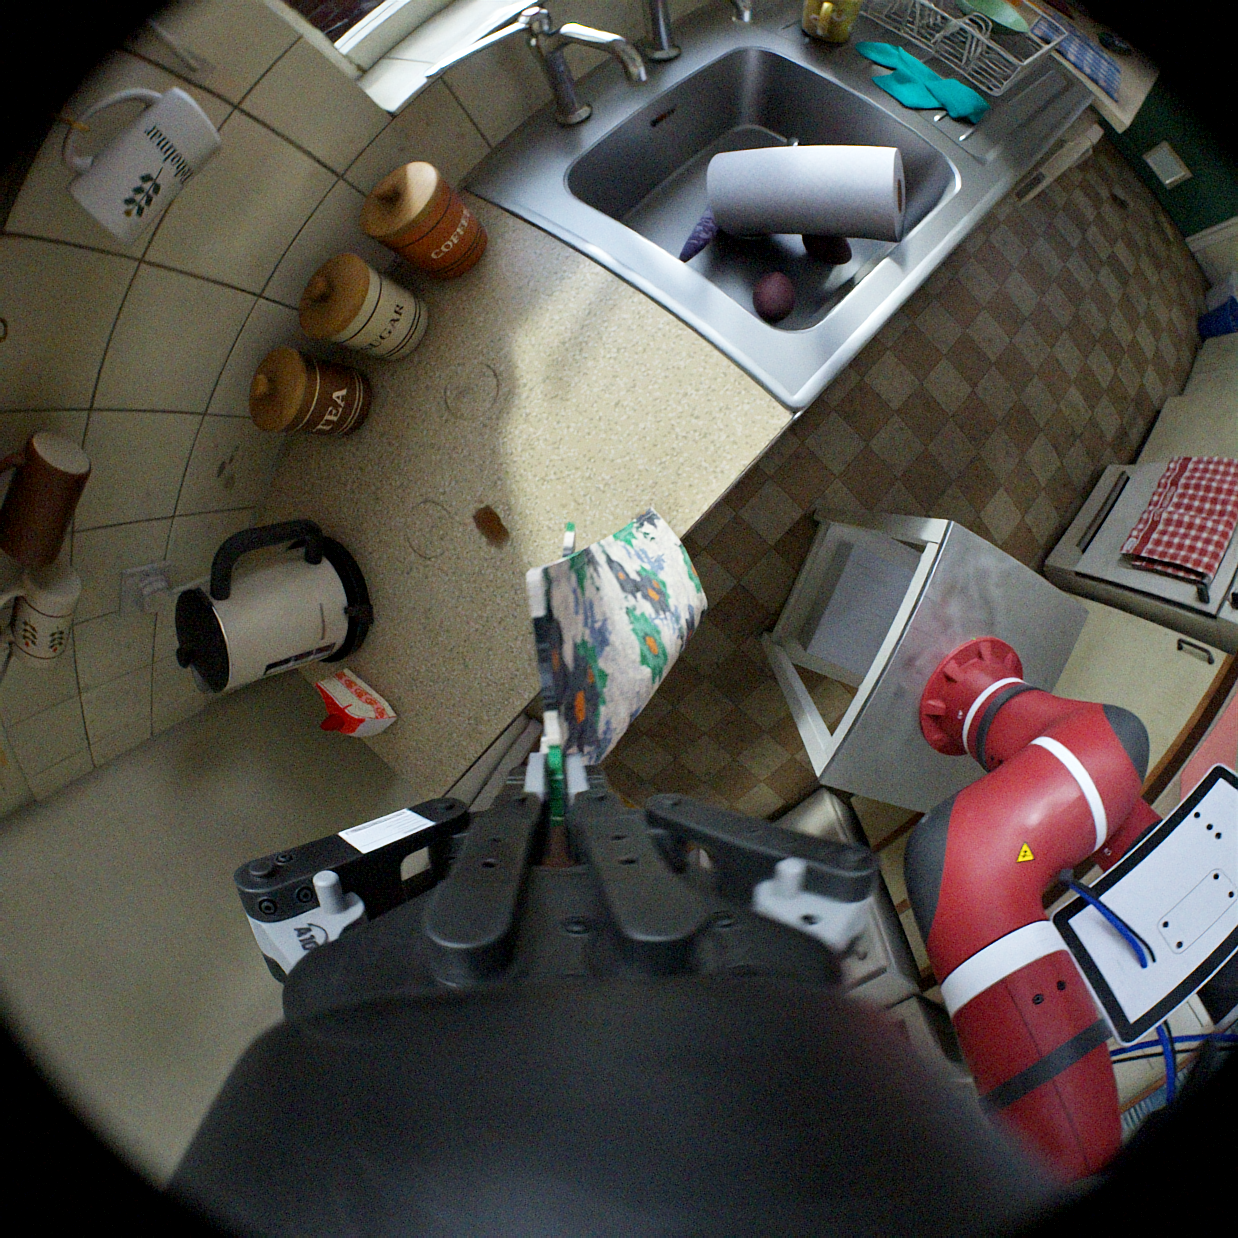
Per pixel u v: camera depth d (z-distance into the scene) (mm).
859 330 366
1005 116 215
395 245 313
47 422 143
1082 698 762
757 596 1349
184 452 339
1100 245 726
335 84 150
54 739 269
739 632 1384
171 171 83
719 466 425
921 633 556
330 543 497
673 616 345
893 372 1112
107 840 326
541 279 401
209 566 495
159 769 501
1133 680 624
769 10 228
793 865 71
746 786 1511
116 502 276
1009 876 219
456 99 252
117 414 222
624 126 341
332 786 815
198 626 315
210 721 667
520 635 501
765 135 430
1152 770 456
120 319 164
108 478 250
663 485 438
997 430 1082
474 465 462
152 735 526
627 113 327
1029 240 841
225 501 455
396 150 269
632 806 1602
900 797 620
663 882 59
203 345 274
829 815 1273
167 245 158
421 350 439
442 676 532
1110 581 791
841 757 619
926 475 1171
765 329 384
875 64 240
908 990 668
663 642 305
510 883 60
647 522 411
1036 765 265
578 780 121
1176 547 531
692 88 321
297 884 54
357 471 486
